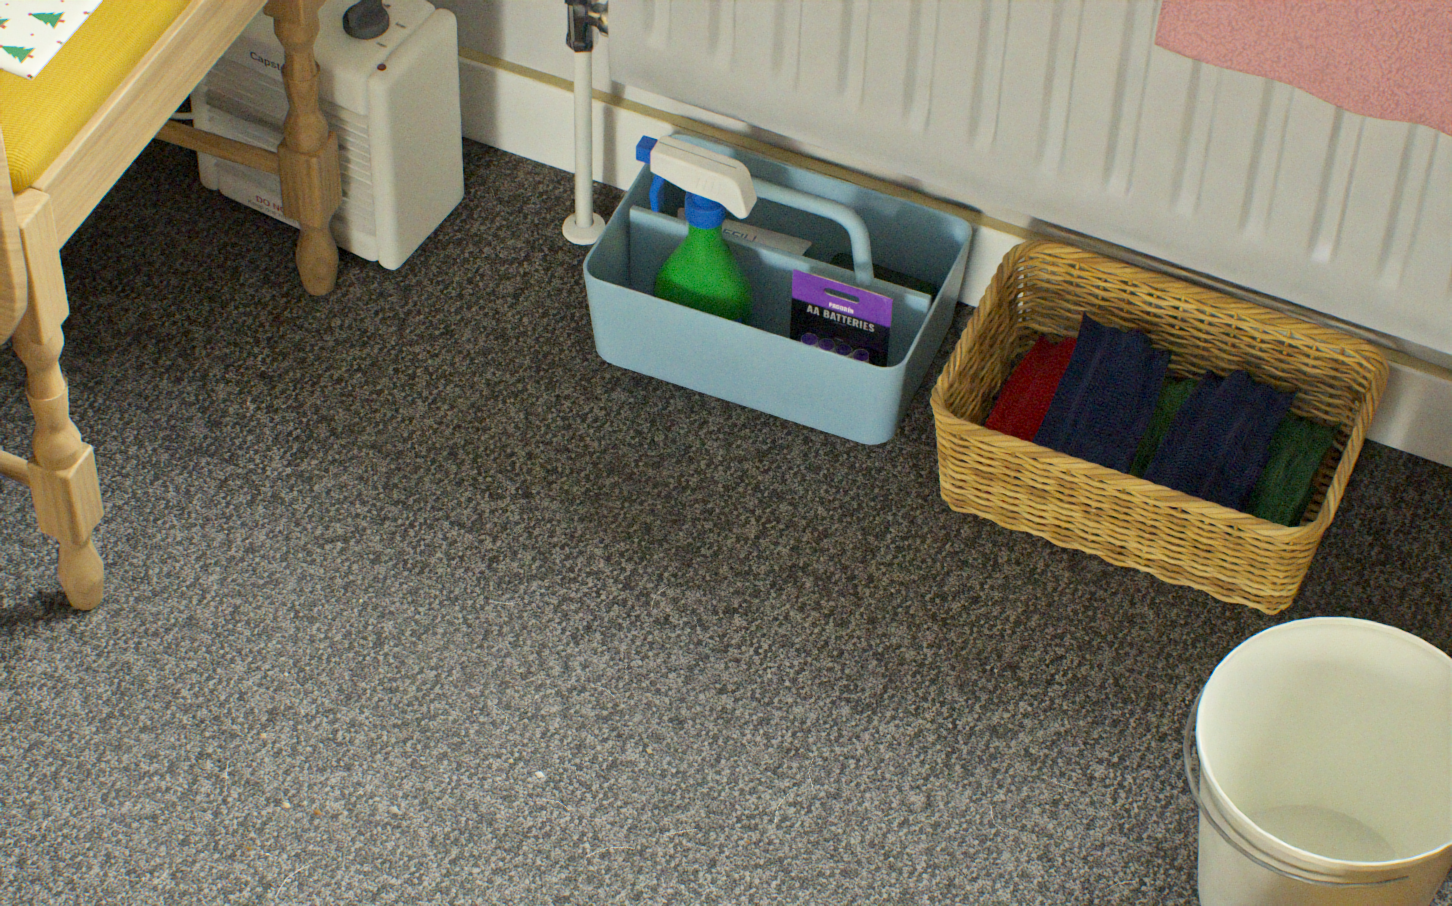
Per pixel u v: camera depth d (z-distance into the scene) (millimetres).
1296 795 2485
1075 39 2466
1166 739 2537
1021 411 2714
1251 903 2328
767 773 2507
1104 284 2724
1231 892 2343
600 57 2840
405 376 2768
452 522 2664
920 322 2723
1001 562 2651
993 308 2702
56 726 2517
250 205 2874
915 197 2788
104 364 2769
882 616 2611
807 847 2462
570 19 2701
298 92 2652
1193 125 2476
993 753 2524
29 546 2635
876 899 2433
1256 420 2674
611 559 2642
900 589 2630
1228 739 2401
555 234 2884
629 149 2881
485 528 2660
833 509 2683
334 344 2791
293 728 2523
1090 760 2522
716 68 2631
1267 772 2461
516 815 2475
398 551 2642
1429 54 2069
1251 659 2363
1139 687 2570
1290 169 2451
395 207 2779
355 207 2804
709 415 2748
